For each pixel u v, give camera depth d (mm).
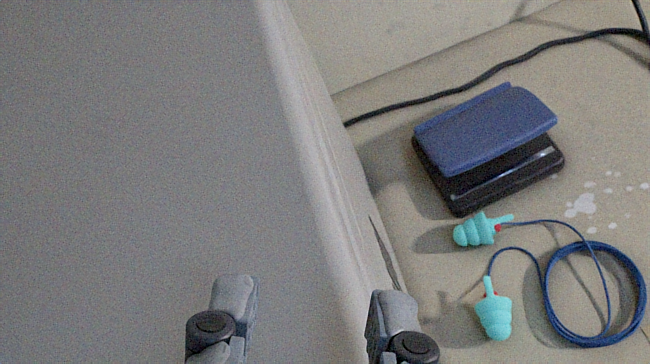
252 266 282
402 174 681
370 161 701
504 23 743
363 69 748
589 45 692
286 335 261
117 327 287
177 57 364
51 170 348
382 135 713
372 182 687
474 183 633
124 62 375
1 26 430
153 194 319
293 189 296
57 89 381
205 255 292
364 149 711
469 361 567
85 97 370
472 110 636
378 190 680
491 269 602
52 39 406
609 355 536
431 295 606
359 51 725
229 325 177
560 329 549
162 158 329
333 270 270
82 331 291
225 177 311
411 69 747
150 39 378
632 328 539
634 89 651
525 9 734
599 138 635
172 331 278
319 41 701
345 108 747
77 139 354
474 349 571
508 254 604
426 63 745
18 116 379
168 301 286
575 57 690
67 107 370
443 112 658
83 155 347
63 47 399
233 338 174
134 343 280
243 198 301
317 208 288
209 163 318
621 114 641
